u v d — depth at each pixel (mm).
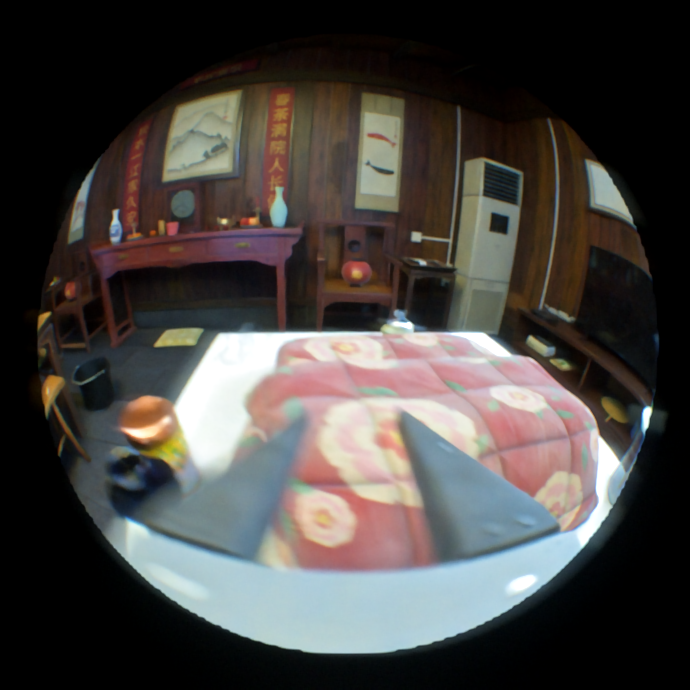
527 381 353
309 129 1961
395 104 1930
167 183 1930
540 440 235
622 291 1019
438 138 2124
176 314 2505
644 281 773
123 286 2164
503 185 2056
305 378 319
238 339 683
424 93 1864
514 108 1755
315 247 2457
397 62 1678
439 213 2458
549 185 1750
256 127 1893
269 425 250
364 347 512
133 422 226
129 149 1632
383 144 2109
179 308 2465
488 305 2528
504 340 2666
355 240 2332
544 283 2051
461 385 338
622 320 1042
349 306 2747
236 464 95
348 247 2353
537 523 54
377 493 202
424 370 376
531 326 1938
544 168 1740
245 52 1228
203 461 331
